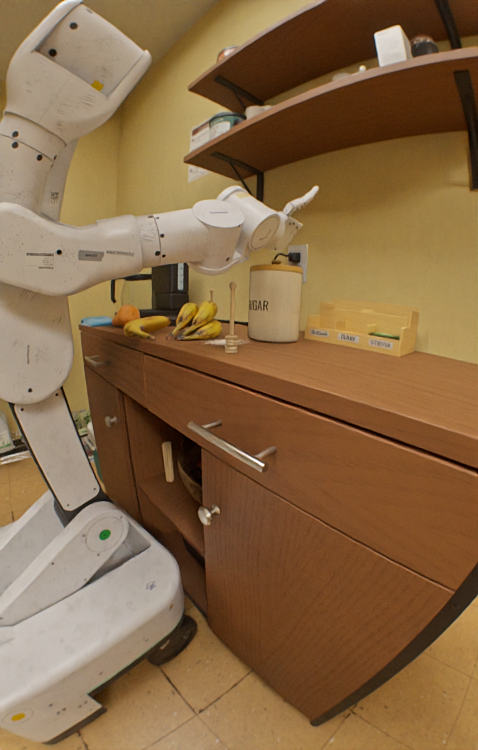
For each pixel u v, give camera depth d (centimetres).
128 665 44.7
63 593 46.9
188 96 90.8
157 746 36.0
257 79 54.7
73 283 29.0
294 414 29.6
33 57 12.5
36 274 26.1
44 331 36.3
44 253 25.3
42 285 27.1
